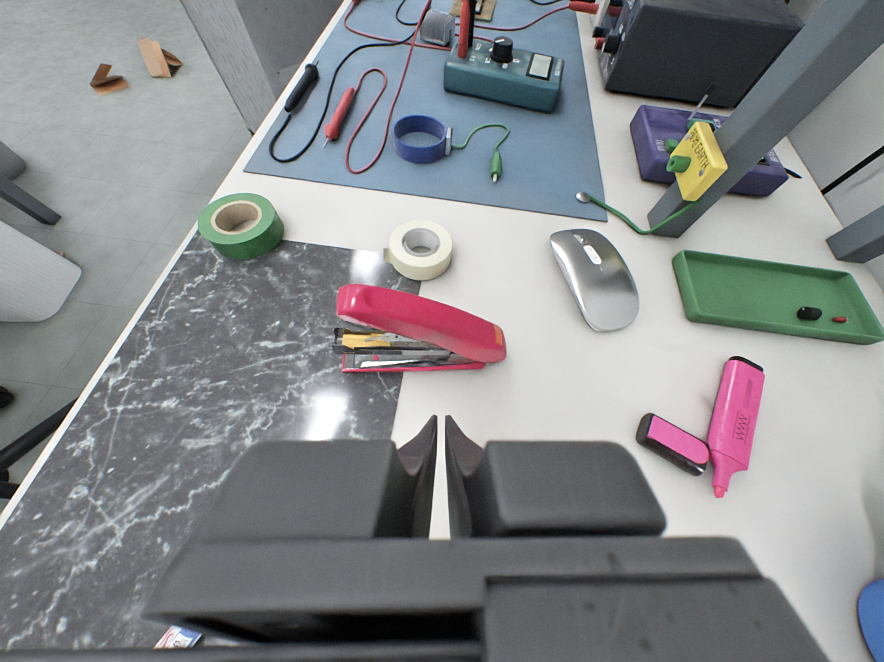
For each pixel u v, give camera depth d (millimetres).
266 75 881
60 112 1493
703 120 341
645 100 424
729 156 232
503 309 259
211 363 220
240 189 298
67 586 163
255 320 237
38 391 929
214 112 1575
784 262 305
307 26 869
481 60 373
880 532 203
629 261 292
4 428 880
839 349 264
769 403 238
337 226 286
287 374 221
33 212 1138
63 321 1031
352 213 294
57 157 1360
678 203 275
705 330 263
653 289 279
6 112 1467
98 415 200
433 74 412
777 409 236
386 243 281
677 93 410
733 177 246
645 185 343
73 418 198
